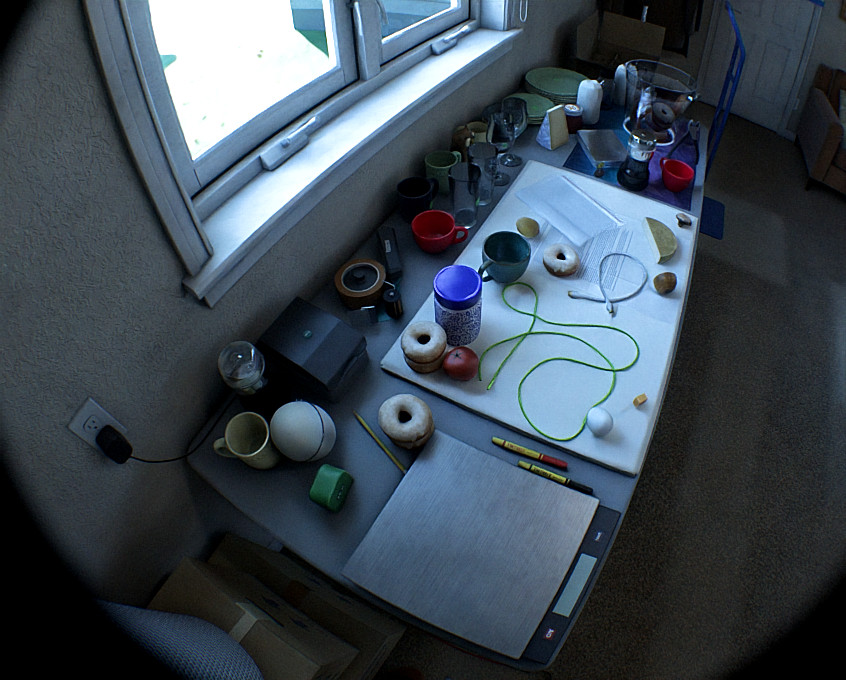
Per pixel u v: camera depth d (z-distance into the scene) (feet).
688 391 5.192
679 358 5.548
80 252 1.419
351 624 2.394
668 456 4.601
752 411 4.887
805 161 9.378
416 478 2.166
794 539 3.522
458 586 1.755
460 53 4.013
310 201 2.789
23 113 0.957
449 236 3.339
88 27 1.071
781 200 8.073
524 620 1.615
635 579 3.601
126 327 1.765
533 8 5.075
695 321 5.963
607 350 2.822
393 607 1.768
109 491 1.740
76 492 1.496
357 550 1.870
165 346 2.047
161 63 1.793
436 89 3.493
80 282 1.451
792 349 5.504
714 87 10.576
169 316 2.030
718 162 8.913
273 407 2.403
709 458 4.516
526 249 3.156
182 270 2.039
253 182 2.612
